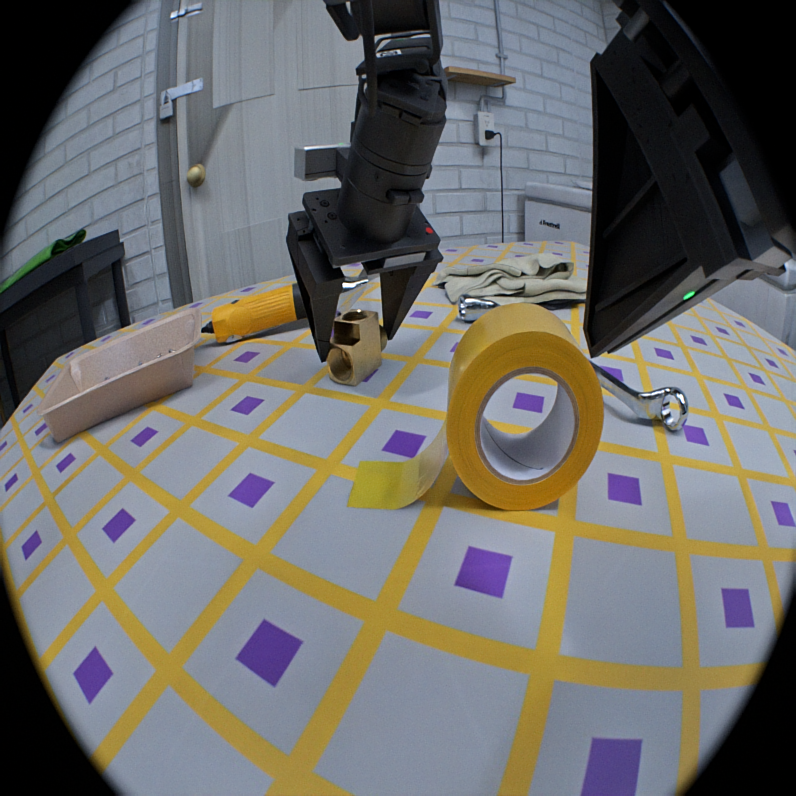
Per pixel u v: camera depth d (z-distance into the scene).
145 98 0.840
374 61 0.118
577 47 1.296
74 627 0.145
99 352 0.427
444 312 0.512
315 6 0.936
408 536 0.216
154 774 0.096
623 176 0.113
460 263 0.748
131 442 0.308
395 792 0.108
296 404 0.343
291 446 0.292
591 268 0.133
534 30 1.212
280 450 0.289
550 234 1.335
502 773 0.109
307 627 0.171
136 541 0.210
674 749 0.091
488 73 1.109
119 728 0.108
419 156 0.245
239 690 0.141
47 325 0.921
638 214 0.112
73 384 0.400
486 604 0.176
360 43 1.048
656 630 0.142
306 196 0.296
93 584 0.175
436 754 0.120
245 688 0.142
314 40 0.991
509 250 0.855
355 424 0.311
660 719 0.106
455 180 1.363
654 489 0.219
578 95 1.394
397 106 0.209
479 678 0.145
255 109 1.020
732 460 0.224
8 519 0.203
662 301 0.097
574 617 0.161
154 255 1.054
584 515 0.213
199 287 1.158
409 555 0.205
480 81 1.188
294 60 1.000
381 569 0.198
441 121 0.239
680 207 0.076
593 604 0.164
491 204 1.449
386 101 0.208
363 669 0.153
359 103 0.255
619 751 0.102
